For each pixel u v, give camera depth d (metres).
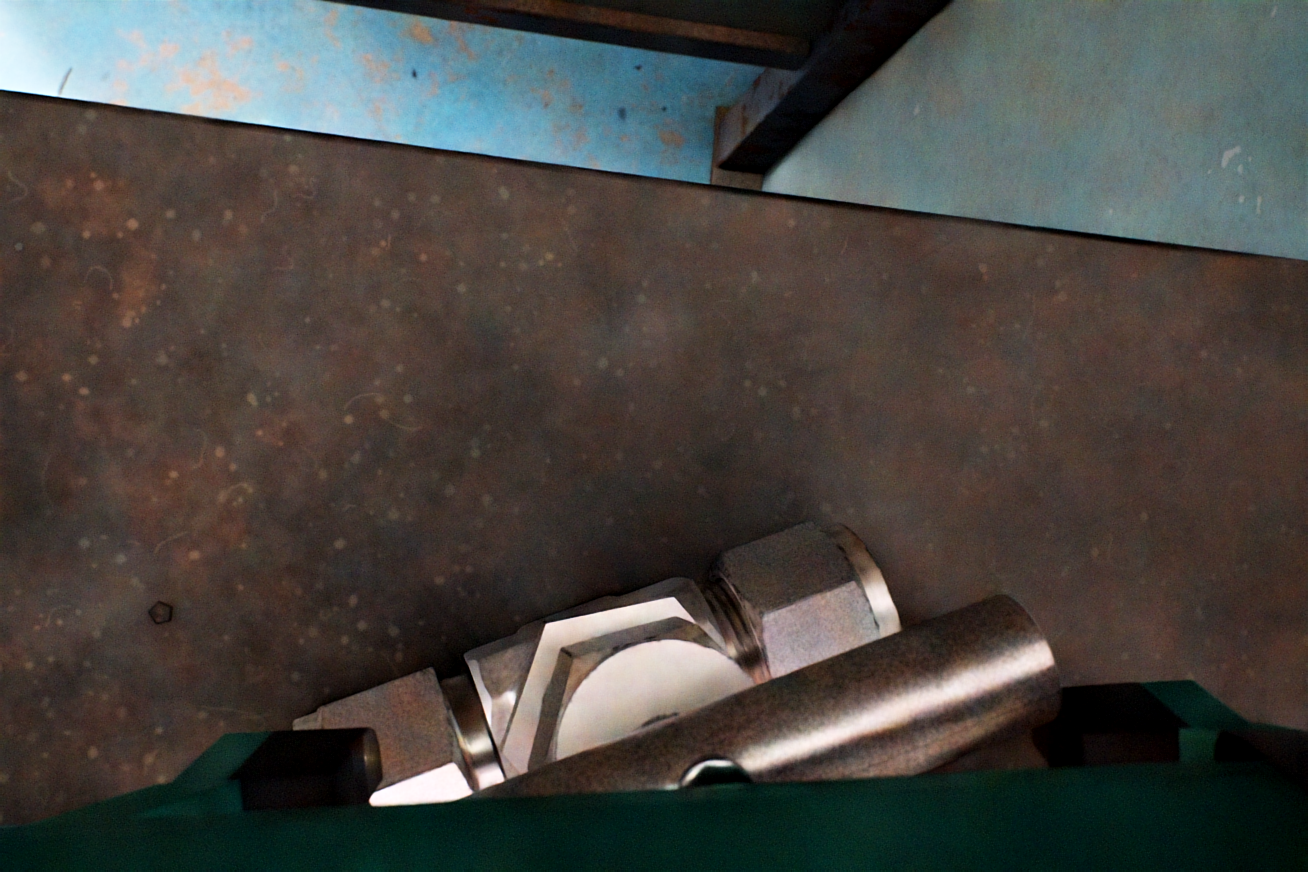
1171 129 0.498
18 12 0.991
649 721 0.136
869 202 0.819
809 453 0.196
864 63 0.816
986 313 0.201
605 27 0.811
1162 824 0.077
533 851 0.079
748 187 1.075
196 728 0.180
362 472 0.185
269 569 0.182
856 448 0.197
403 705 0.164
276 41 1.022
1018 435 0.201
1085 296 0.204
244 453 0.182
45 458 0.178
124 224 0.181
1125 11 0.540
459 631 0.186
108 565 0.179
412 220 0.187
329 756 0.128
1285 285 0.210
